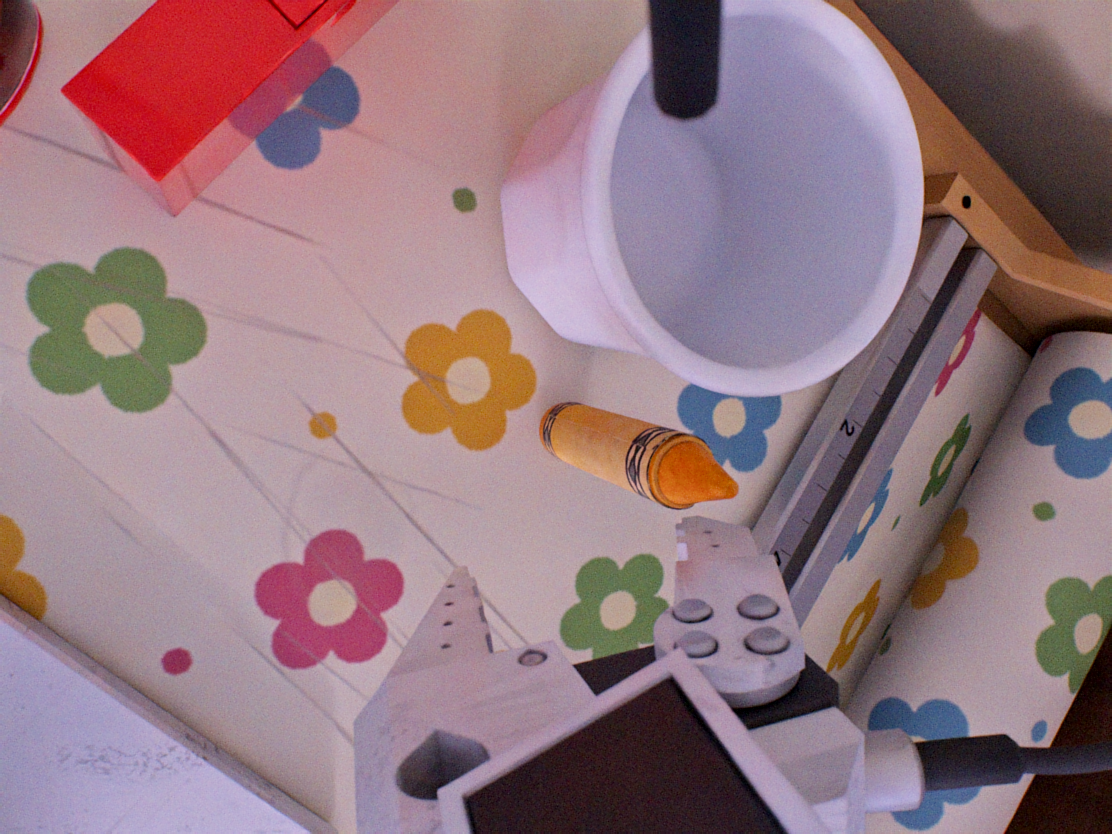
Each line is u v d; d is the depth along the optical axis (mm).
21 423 196
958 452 315
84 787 202
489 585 249
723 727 77
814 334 198
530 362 244
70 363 198
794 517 269
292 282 216
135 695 209
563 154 184
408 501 236
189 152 141
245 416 215
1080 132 323
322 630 231
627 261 244
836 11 176
